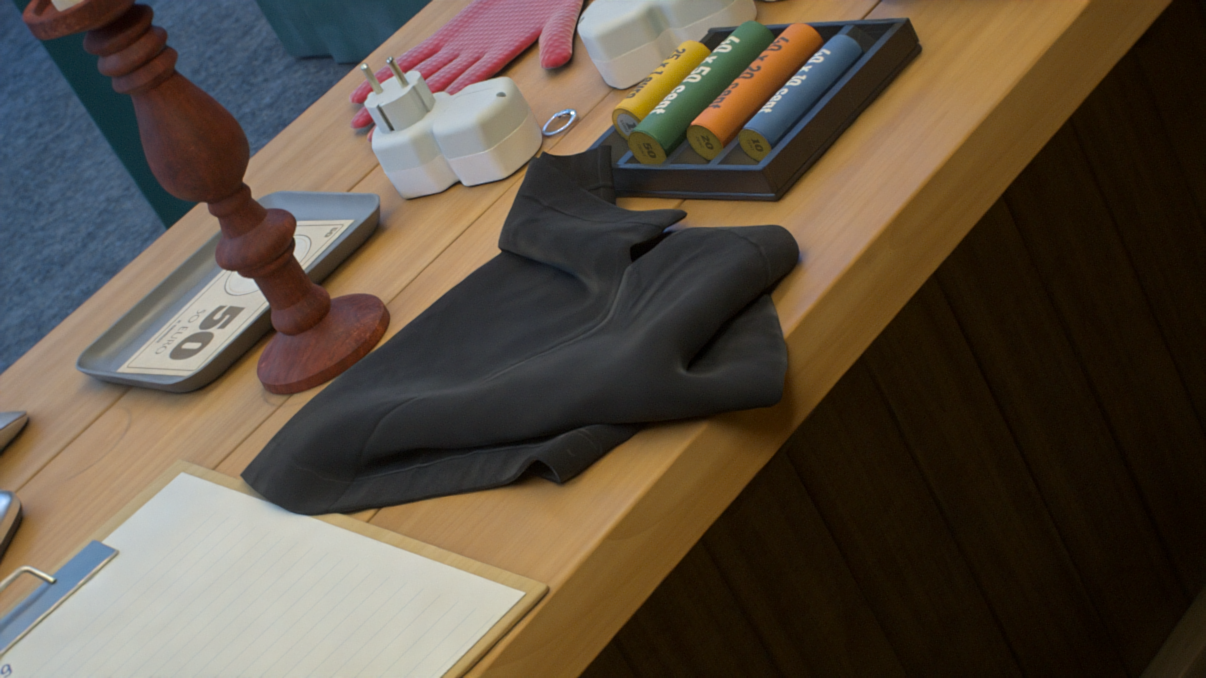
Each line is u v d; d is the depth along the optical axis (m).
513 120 1.273
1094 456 1.824
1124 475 1.852
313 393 1.174
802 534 1.605
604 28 1.285
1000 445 1.743
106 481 1.202
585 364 1.015
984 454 1.731
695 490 0.977
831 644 1.633
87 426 1.272
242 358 1.249
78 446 1.254
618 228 1.112
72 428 1.277
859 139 1.125
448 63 1.452
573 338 1.081
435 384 1.088
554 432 1.007
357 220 1.320
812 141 1.123
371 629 0.959
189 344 1.285
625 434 0.994
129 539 1.127
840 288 1.029
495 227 1.236
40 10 1.113
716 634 1.555
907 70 1.162
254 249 1.155
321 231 1.330
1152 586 1.888
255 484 1.093
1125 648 1.869
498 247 1.166
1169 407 1.885
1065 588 1.809
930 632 1.704
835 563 1.630
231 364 1.244
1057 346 1.782
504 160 1.274
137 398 1.270
